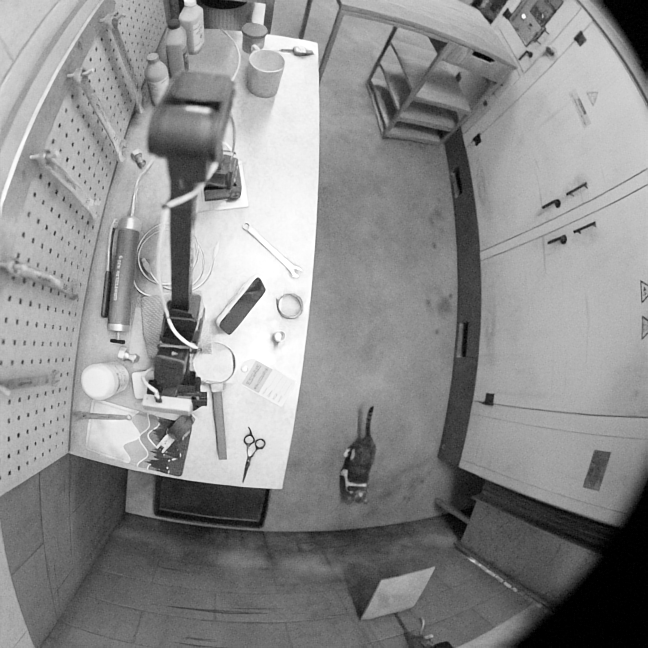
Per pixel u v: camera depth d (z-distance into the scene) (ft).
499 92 4.070
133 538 4.135
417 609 2.137
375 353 5.576
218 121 1.185
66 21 1.557
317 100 3.301
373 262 5.865
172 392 2.139
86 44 1.827
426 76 4.251
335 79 6.629
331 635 2.016
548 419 2.702
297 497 5.102
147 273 2.938
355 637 1.892
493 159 4.614
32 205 1.797
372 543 4.284
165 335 2.226
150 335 2.751
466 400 4.828
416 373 5.510
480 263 5.092
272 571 3.621
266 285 2.933
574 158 2.521
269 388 2.775
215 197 2.975
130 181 3.092
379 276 5.821
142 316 2.824
